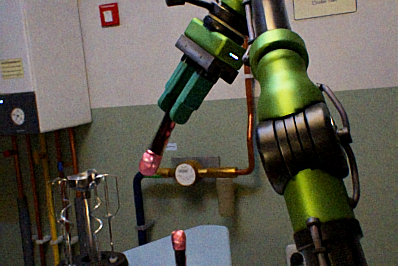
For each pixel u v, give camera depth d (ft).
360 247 1.592
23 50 6.529
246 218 6.831
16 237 8.432
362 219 6.251
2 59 6.676
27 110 6.628
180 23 6.851
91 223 3.536
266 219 6.724
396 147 6.000
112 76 7.361
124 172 7.484
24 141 8.124
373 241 6.235
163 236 7.363
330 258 1.551
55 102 6.899
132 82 7.247
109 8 7.190
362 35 5.992
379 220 6.177
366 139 6.115
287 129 1.665
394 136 5.993
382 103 5.997
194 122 6.949
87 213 3.523
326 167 1.636
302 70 1.846
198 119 6.921
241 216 6.855
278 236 6.690
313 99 1.733
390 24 5.867
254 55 1.915
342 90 6.152
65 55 7.115
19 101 6.659
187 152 7.047
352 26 6.022
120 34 7.224
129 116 7.332
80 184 3.421
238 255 6.944
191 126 6.974
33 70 6.585
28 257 8.047
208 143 6.908
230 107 6.722
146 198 7.394
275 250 6.730
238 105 6.675
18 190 7.985
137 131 7.312
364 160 6.154
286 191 1.674
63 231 3.485
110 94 7.412
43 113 6.696
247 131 6.427
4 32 6.607
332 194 1.608
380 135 6.049
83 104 7.402
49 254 8.213
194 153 7.008
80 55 7.393
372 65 5.991
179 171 6.751
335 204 1.597
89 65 7.488
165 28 6.945
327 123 1.626
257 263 6.852
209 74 2.447
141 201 7.141
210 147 6.904
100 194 7.695
